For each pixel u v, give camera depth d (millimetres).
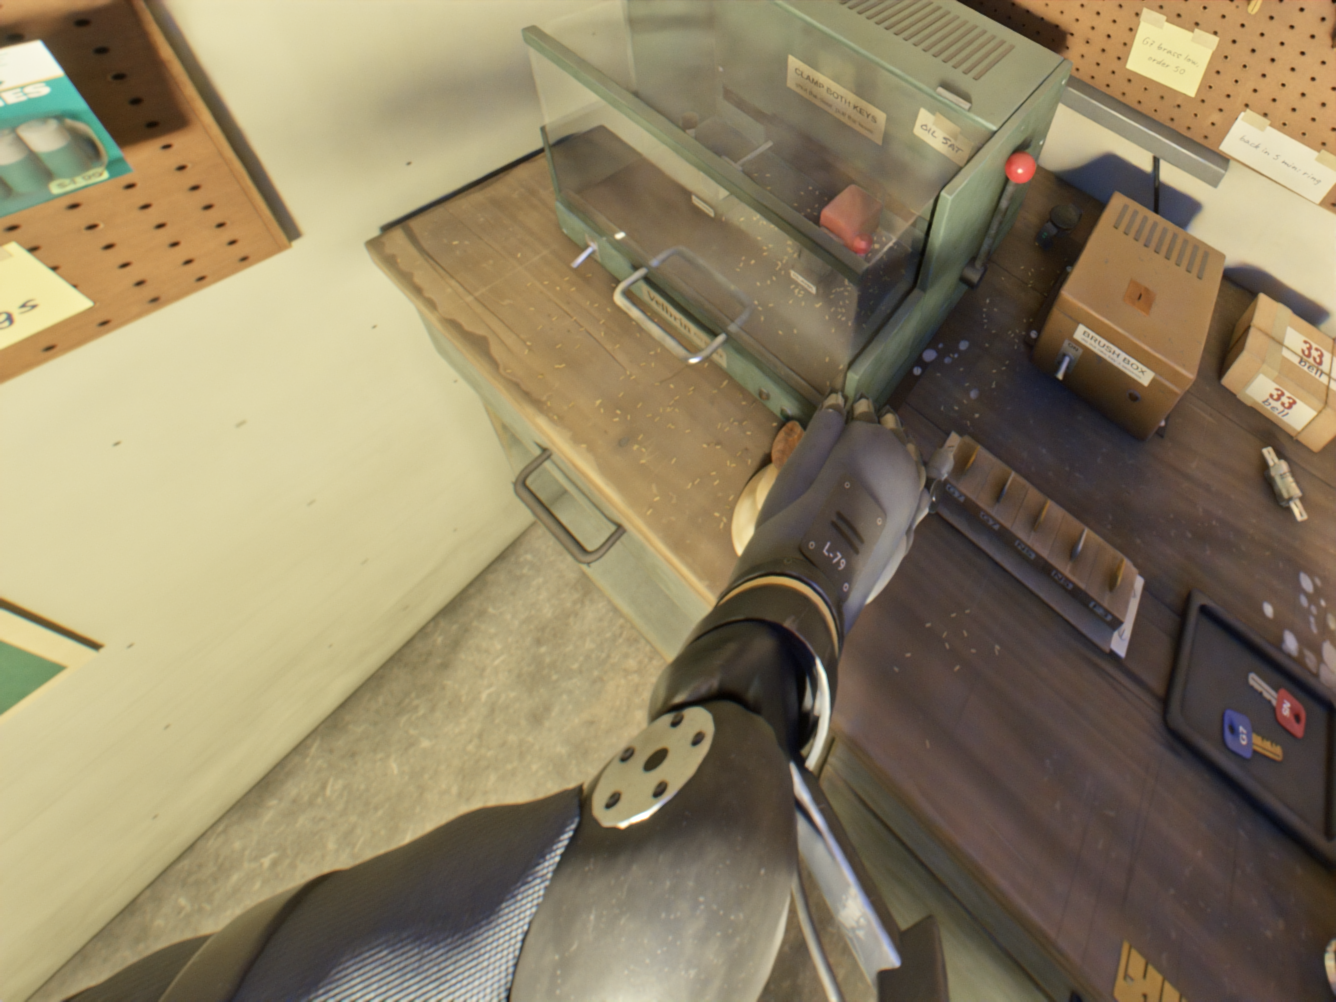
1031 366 712
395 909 150
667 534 512
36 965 692
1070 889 416
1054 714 483
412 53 623
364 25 578
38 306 464
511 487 1036
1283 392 705
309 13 539
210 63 499
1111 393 662
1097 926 406
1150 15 782
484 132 725
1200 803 463
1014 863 419
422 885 154
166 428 580
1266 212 835
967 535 560
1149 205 925
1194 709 503
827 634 236
